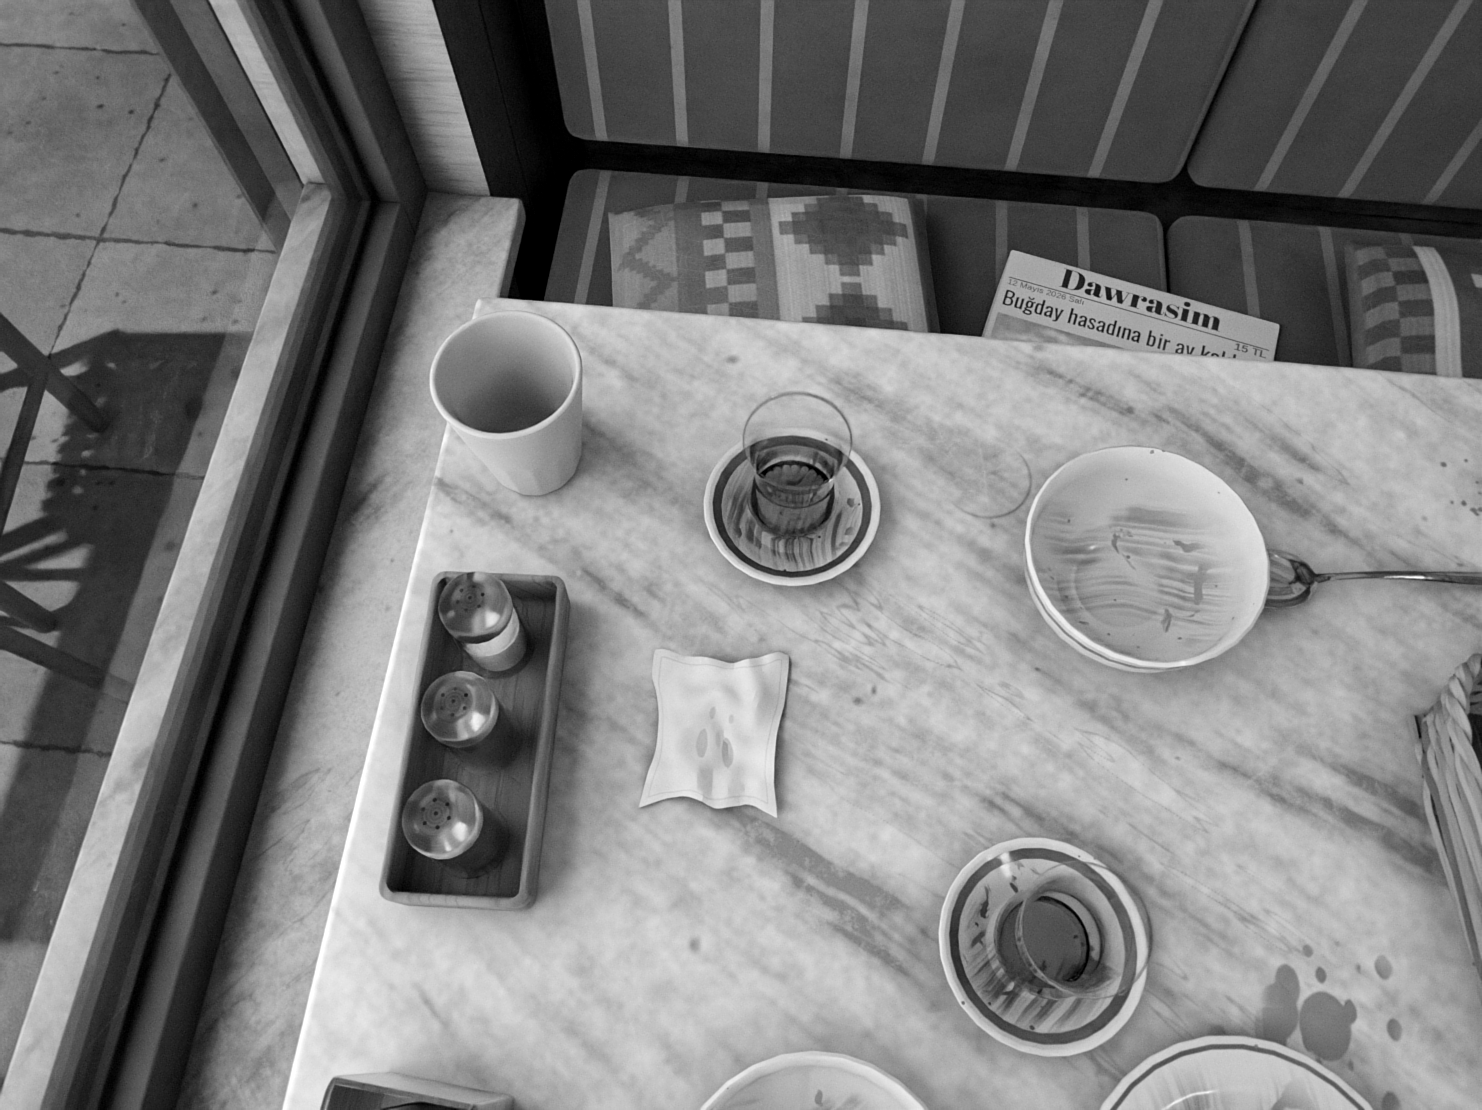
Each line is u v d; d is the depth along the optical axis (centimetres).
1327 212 124.8
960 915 57.5
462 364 63.4
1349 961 57.9
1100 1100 55.2
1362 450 70.5
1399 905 59.1
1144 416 71.5
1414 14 93.9
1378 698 63.8
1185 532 65.8
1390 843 60.4
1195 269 113.0
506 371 66.3
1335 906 59.0
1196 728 63.1
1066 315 109.5
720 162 127.4
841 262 102.0
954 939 56.9
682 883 59.6
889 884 59.6
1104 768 62.1
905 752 62.5
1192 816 61.0
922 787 61.7
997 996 56.4
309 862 83.9
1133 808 61.2
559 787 61.7
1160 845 60.4
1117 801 61.4
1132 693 63.9
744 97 108.3
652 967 57.8
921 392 72.3
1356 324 104.6
